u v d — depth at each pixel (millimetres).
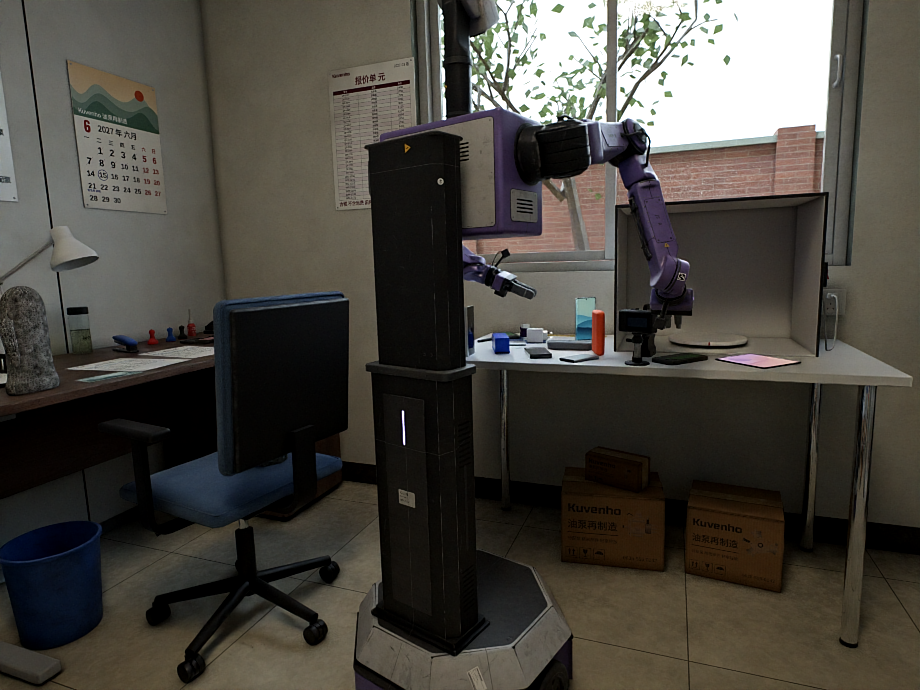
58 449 1926
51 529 1716
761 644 1506
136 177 2353
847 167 1891
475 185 1123
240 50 2607
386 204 1123
